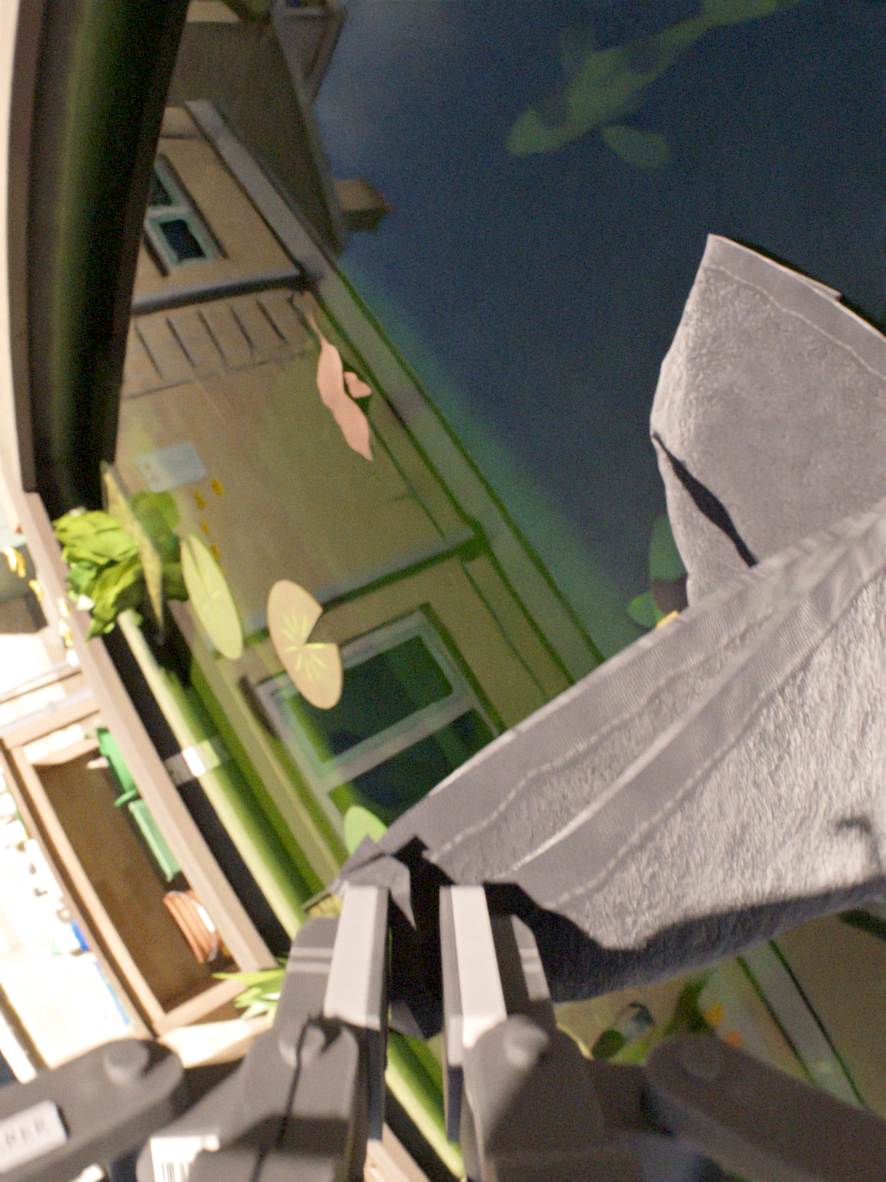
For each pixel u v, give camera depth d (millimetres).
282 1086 65
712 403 220
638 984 134
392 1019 111
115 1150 56
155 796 1003
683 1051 68
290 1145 57
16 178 599
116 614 992
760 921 145
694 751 137
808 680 147
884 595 153
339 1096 64
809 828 149
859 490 198
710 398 220
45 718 2360
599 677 145
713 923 139
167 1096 62
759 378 213
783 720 144
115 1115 58
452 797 136
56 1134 53
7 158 572
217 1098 68
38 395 977
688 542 259
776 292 202
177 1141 61
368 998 83
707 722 138
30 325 850
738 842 141
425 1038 107
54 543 1065
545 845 133
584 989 127
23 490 1067
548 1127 60
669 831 135
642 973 133
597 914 129
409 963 105
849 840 157
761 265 202
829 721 150
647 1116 66
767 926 147
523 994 90
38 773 2708
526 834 139
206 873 958
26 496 1075
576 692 144
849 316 187
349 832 668
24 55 483
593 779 146
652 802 134
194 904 2453
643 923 132
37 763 2716
